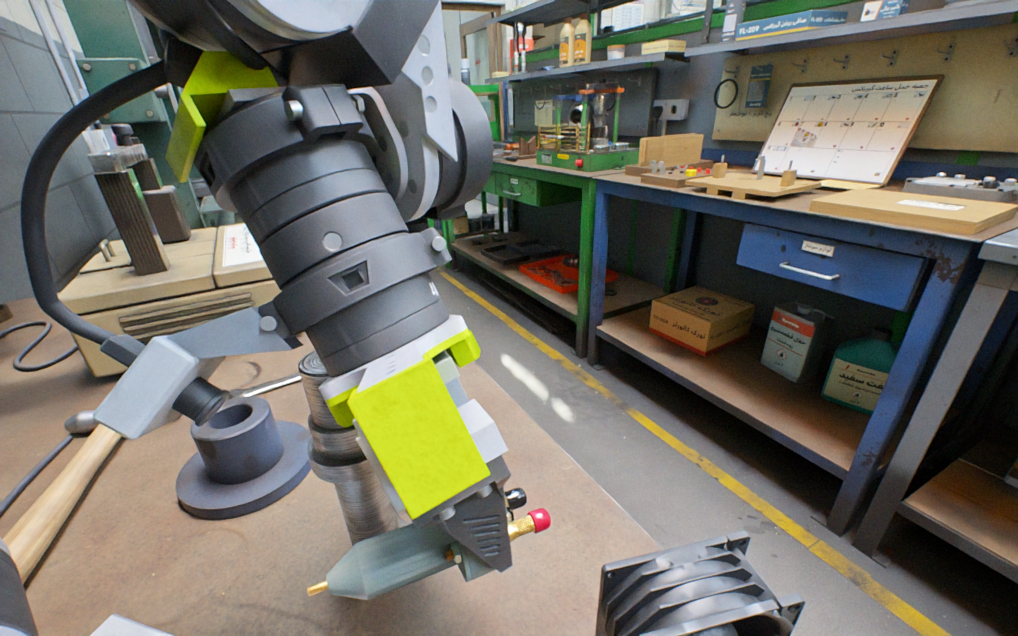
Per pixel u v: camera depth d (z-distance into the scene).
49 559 0.328
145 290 0.527
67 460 0.424
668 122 2.191
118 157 0.515
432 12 0.167
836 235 1.111
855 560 1.237
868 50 1.428
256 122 0.147
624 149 2.004
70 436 0.447
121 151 0.535
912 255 0.996
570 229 3.109
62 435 0.459
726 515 1.389
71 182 1.457
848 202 1.100
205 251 0.644
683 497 1.458
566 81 2.710
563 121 2.829
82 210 1.481
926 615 1.101
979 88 1.239
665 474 1.551
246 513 0.356
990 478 1.190
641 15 5.394
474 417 0.159
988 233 0.916
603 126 2.014
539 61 2.942
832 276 1.124
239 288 0.574
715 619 0.192
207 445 0.351
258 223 0.161
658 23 2.125
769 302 1.970
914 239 0.980
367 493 0.263
